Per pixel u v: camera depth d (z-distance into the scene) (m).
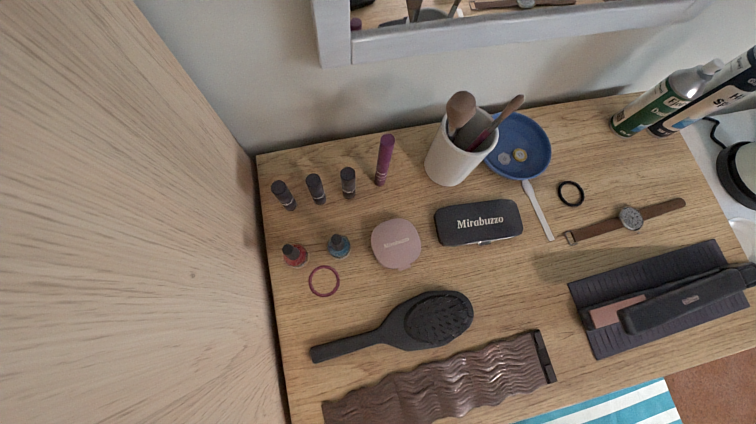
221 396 0.226
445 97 0.448
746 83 0.348
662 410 1.197
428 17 0.284
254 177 0.462
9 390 0.090
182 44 0.270
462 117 0.286
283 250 0.344
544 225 0.428
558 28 0.320
